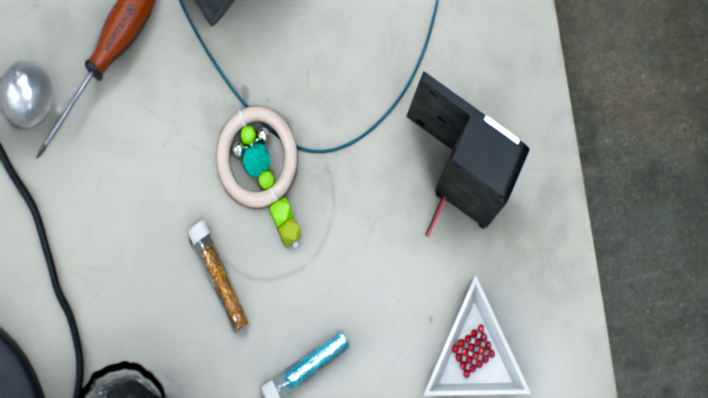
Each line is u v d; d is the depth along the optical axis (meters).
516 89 1.361
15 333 1.321
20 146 1.338
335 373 1.329
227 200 1.341
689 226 2.109
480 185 1.233
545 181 1.354
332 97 1.354
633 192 2.110
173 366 1.324
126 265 1.331
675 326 2.094
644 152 2.117
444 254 1.344
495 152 1.222
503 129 1.222
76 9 1.352
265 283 1.335
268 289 1.334
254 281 1.335
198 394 1.323
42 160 1.337
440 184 1.313
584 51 2.128
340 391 1.328
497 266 1.345
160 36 1.353
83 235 1.332
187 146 1.344
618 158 2.114
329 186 1.346
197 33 1.352
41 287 1.326
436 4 1.364
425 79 1.225
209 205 1.340
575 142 1.358
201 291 1.332
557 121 1.360
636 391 2.083
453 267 1.343
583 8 2.134
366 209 1.345
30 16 1.350
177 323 1.328
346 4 1.362
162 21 1.354
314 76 1.355
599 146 2.115
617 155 2.115
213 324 1.329
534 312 1.342
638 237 2.104
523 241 1.348
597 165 2.112
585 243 1.350
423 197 1.348
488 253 1.345
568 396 1.336
